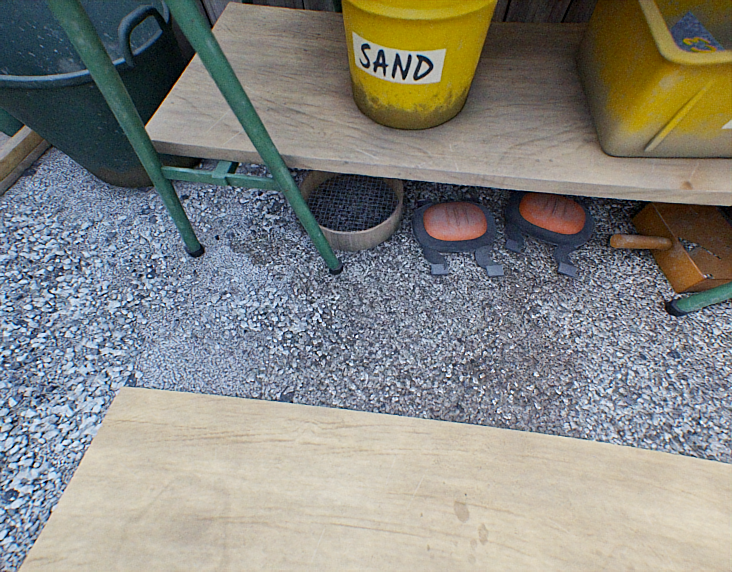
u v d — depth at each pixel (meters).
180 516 0.573
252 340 0.727
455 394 0.665
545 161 0.552
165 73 0.776
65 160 0.988
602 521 0.568
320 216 0.883
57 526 0.574
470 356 0.700
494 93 0.639
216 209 0.895
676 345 0.711
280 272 0.804
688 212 0.872
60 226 0.868
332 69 0.681
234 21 0.765
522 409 0.651
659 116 0.484
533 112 0.611
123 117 0.497
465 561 0.542
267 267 0.813
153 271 0.806
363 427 0.633
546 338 0.719
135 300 0.773
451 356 0.701
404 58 0.484
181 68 0.833
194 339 0.728
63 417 0.658
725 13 0.637
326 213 0.888
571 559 0.545
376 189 0.928
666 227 0.776
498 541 0.554
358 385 0.674
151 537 0.562
